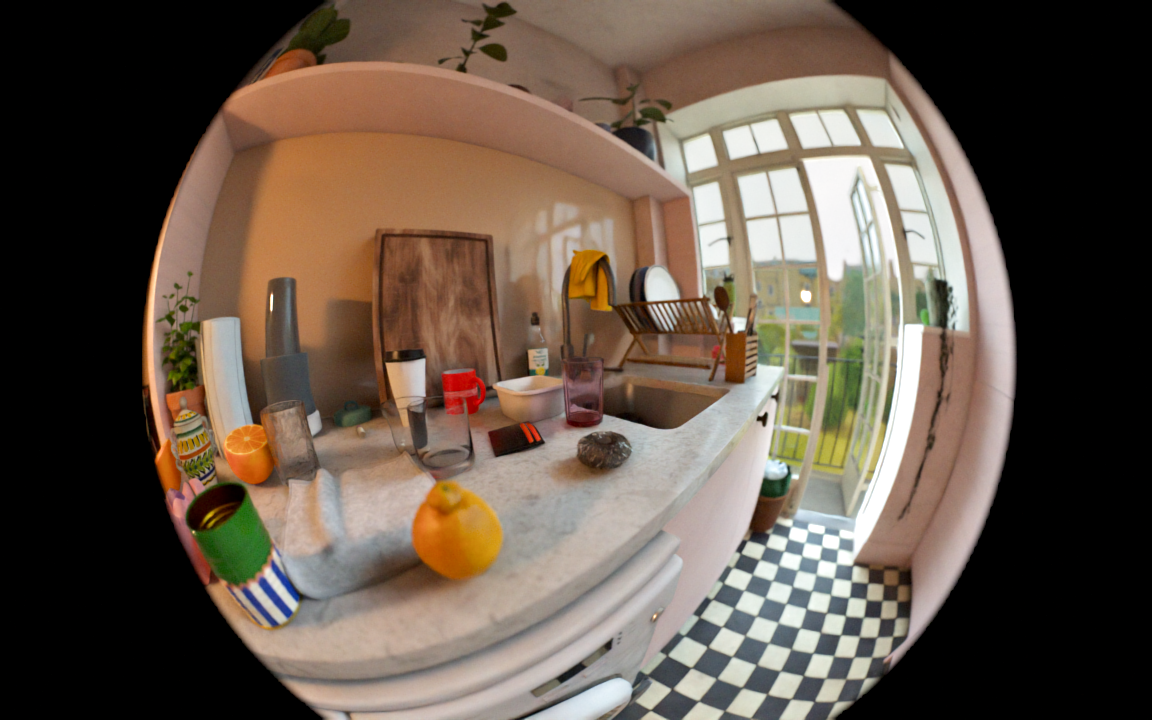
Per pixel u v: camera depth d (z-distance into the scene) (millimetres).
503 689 86
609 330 1128
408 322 551
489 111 510
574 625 145
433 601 117
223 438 147
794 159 814
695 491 285
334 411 484
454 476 299
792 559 758
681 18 511
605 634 151
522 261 832
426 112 441
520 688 91
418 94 361
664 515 235
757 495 978
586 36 759
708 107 936
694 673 390
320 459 277
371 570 124
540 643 125
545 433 449
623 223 1152
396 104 364
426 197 596
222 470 116
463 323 645
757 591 669
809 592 529
